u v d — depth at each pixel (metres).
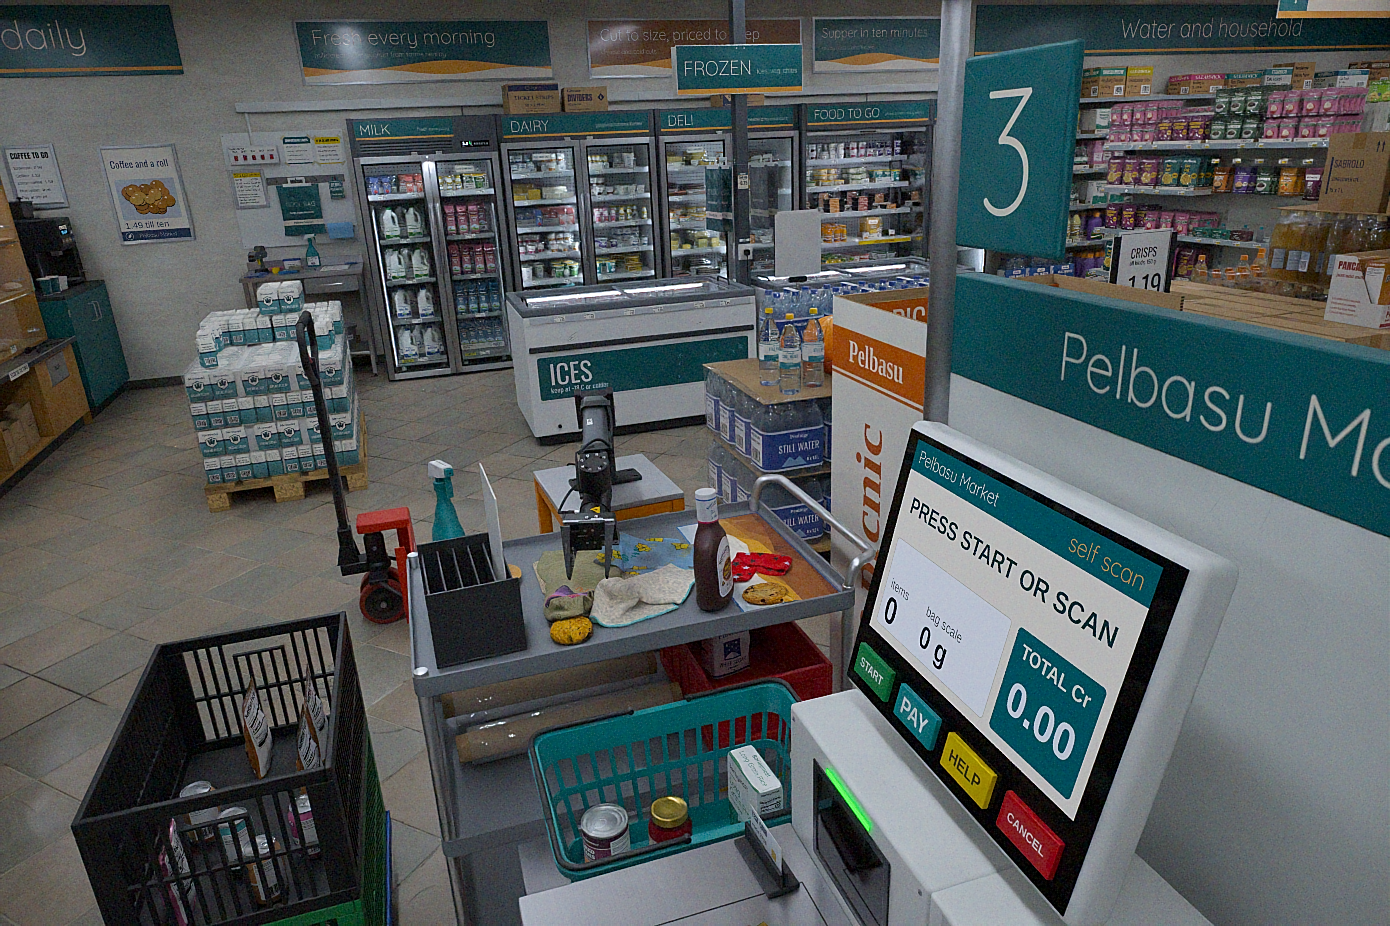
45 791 2.658
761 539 2.071
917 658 0.938
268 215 7.378
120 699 3.103
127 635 3.528
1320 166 6.386
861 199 8.436
